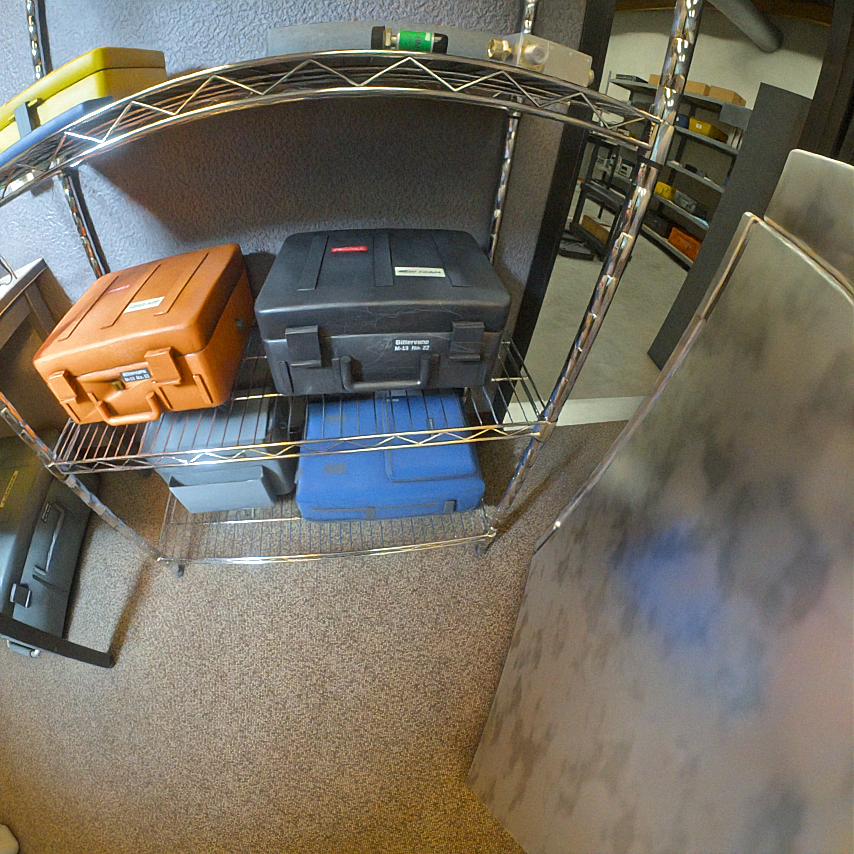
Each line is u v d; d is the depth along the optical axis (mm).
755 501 183
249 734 570
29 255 399
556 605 548
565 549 621
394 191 556
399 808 506
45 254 419
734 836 63
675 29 125
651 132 202
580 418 1234
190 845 359
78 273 486
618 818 154
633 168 3005
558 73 200
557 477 1068
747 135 673
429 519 956
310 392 485
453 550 904
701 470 271
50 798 276
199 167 437
